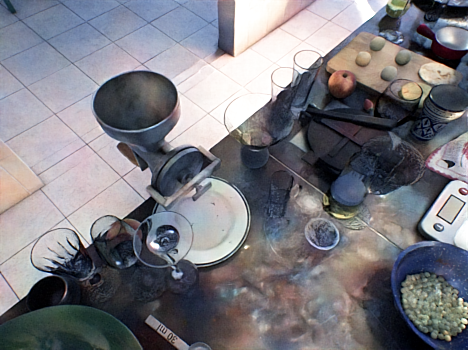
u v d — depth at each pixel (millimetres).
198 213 691
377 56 946
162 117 567
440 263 615
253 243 661
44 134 1899
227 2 2003
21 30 2397
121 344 519
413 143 801
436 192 729
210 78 2167
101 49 2308
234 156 778
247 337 572
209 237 663
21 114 1978
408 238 671
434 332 566
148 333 575
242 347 564
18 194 1636
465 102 726
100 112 514
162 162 531
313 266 638
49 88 2097
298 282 621
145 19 2500
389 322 588
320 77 927
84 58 2254
